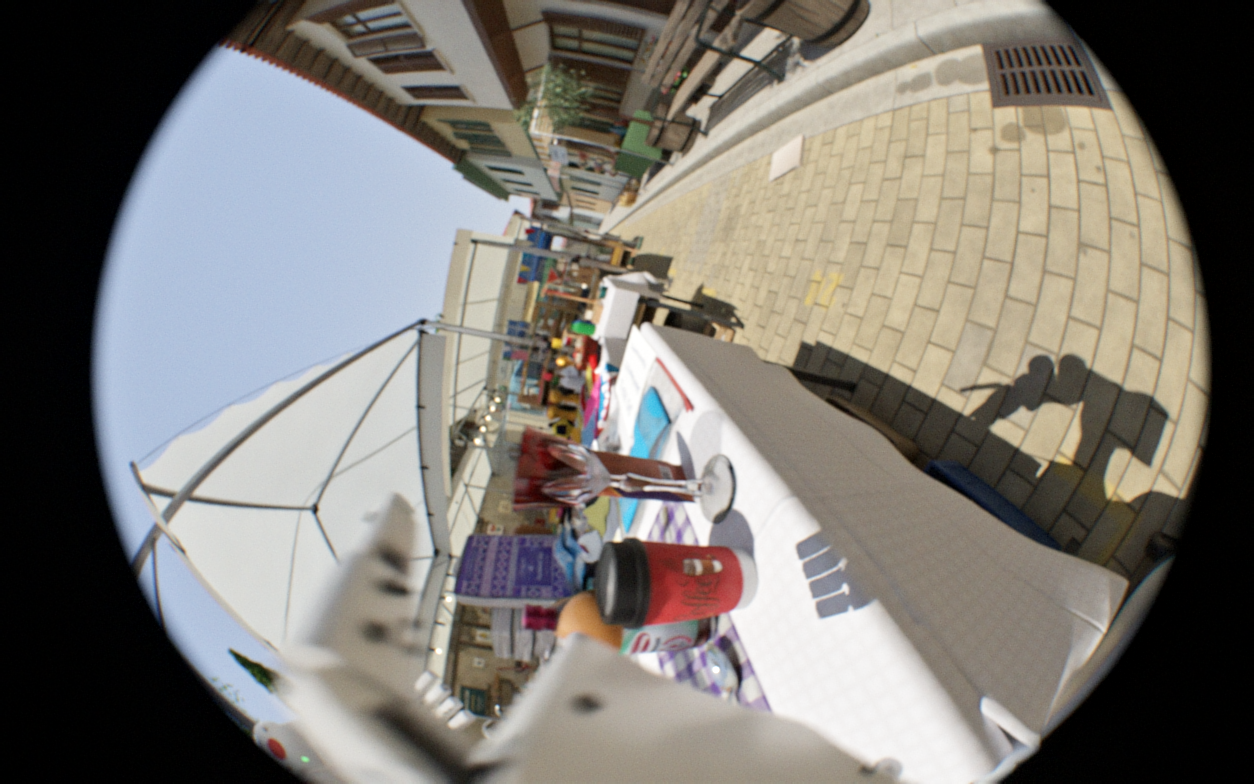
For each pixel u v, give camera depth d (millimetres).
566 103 2787
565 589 916
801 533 219
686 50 1837
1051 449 363
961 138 572
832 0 627
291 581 811
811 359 1283
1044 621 70
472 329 2298
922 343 792
